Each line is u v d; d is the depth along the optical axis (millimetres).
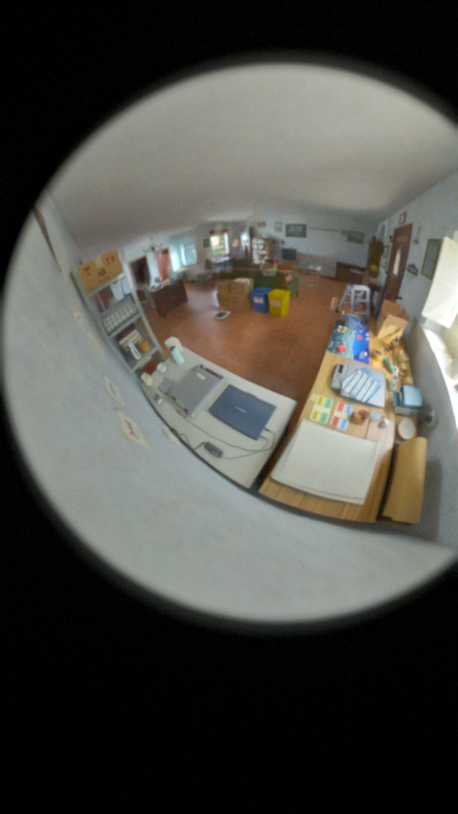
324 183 1165
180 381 971
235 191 1456
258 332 2668
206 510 156
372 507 298
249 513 242
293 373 1978
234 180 1046
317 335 2588
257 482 900
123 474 83
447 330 705
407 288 1330
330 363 1039
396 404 667
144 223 1399
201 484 286
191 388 880
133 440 203
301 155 574
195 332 2722
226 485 426
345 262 4674
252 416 787
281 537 149
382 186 789
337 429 673
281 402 884
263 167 804
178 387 875
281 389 1792
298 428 676
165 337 2629
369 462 477
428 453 378
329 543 138
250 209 3003
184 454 476
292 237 4933
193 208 1786
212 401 870
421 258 907
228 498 292
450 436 292
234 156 536
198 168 578
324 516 409
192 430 697
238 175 926
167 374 1011
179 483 202
